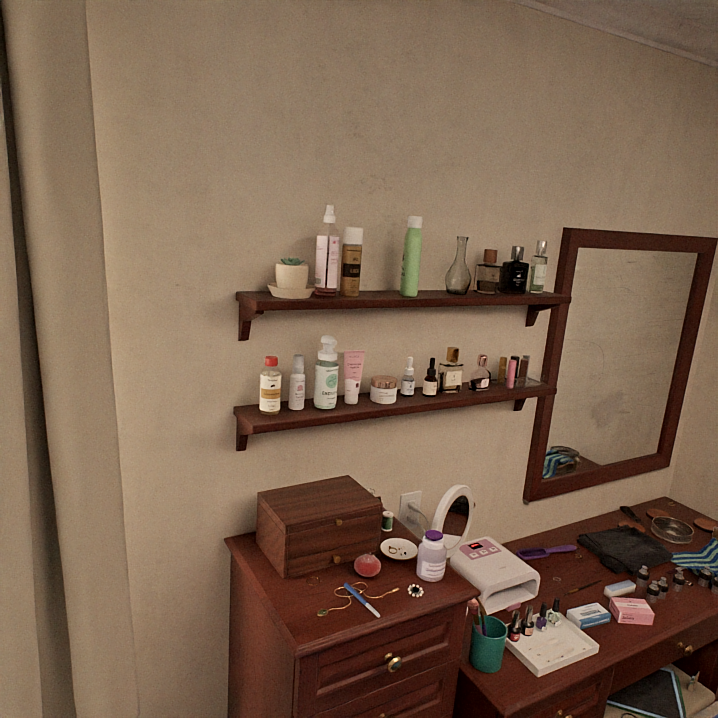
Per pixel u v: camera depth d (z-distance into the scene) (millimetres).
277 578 1251
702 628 1659
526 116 1539
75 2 849
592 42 1589
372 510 1327
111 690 1124
